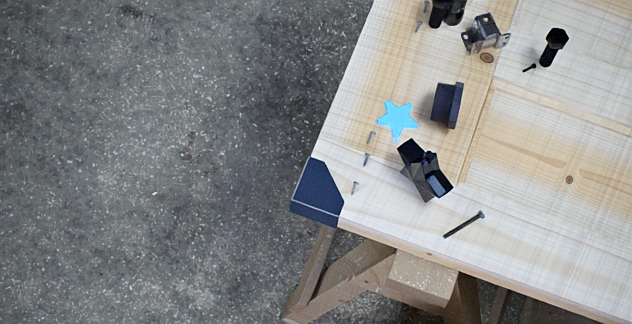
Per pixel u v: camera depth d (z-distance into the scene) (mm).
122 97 2384
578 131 1534
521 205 1476
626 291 1423
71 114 2362
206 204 2292
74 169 2310
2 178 2294
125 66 2415
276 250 2257
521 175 1502
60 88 2387
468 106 1524
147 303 2199
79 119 2358
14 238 2241
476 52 1552
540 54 1564
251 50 2446
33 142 2331
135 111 2372
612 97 1541
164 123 2363
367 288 1724
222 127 2365
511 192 1491
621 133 1532
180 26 2463
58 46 2429
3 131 2338
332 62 2442
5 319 2170
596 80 1551
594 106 1534
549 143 1524
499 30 1574
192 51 2438
